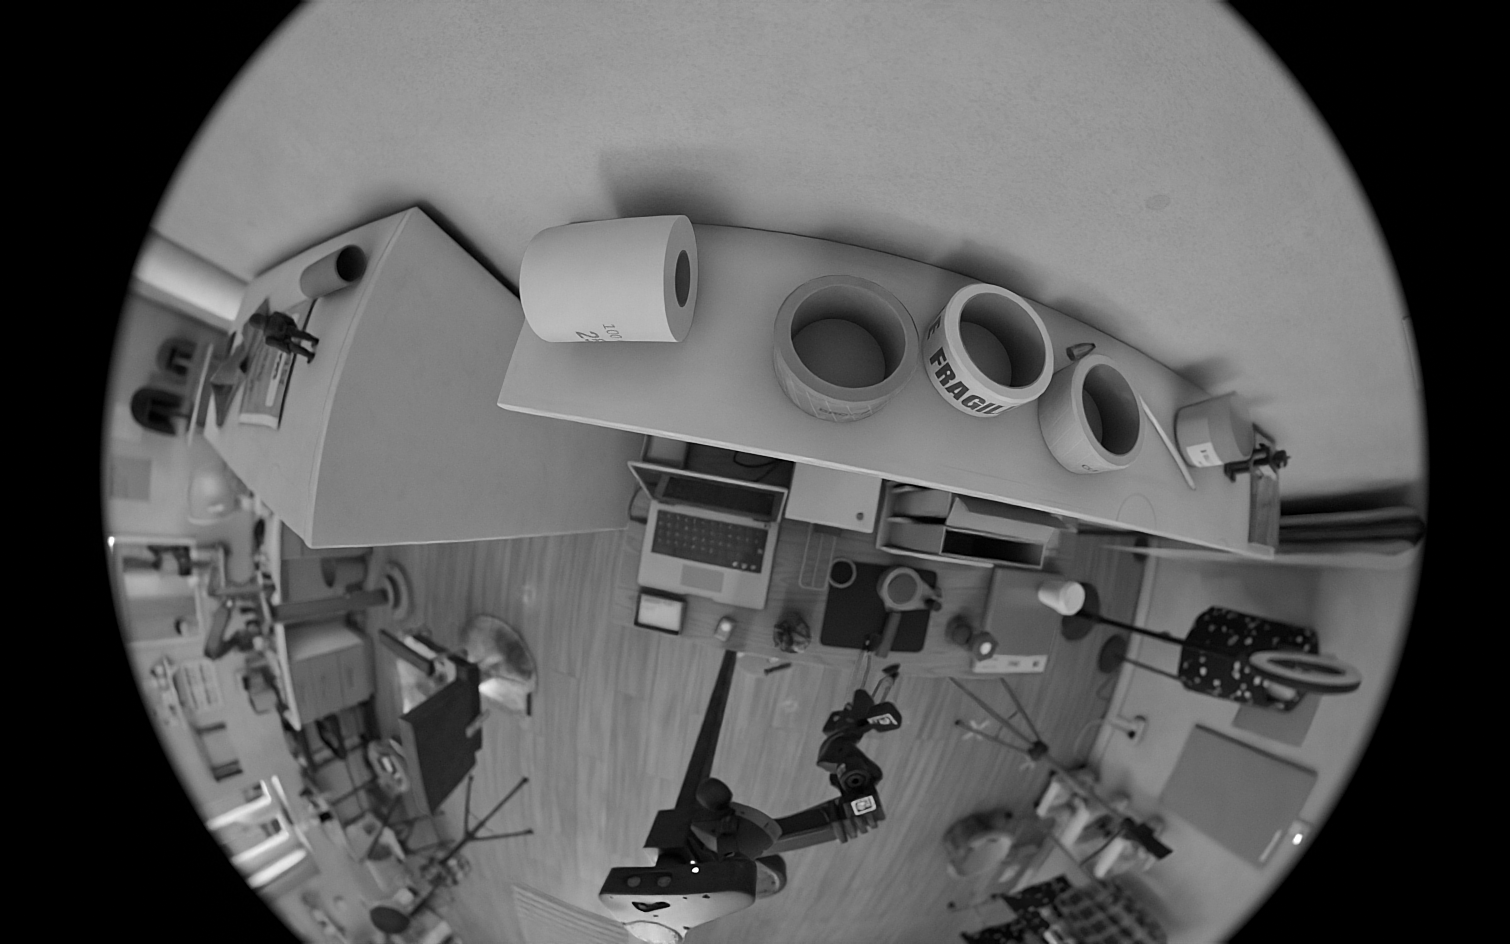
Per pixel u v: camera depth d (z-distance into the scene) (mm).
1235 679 487
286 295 228
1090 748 1482
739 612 919
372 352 240
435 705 854
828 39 114
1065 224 189
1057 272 241
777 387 279
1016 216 204
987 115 134
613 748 1553
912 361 231
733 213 281
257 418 198
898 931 1322
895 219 250
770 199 257
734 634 913
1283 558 428
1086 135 114
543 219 296
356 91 78
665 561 923
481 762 1522
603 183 249
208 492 483
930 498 717
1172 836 580
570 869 1425
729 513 923
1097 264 209
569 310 216
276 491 196
